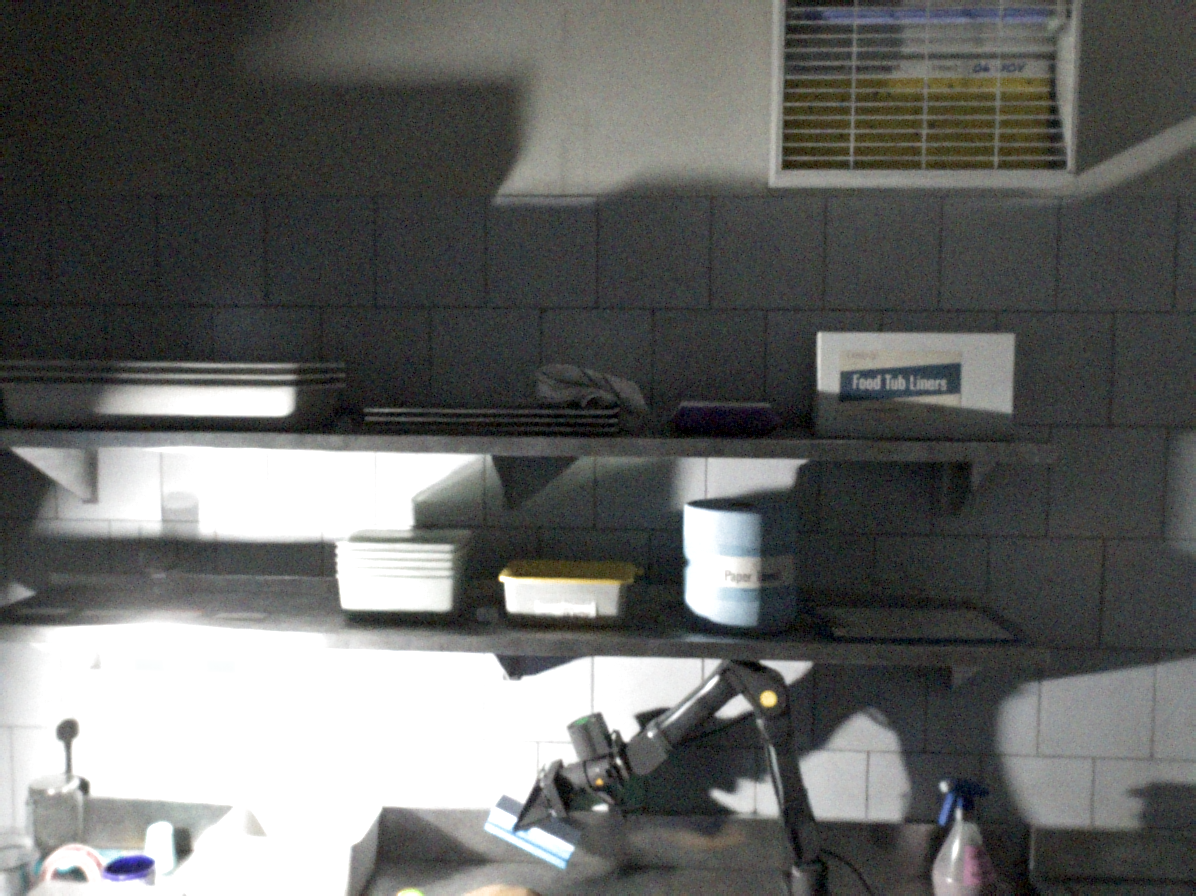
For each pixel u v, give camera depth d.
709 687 1.938
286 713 2.134
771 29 1.996
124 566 2.132
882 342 1.775
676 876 2.055
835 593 2.044
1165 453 2.007
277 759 2.141
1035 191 1.990
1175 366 1.995
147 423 1.824
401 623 1.873
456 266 2.055
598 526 2.075
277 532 2.110
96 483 2.118
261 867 1.925
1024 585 2.038
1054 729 2.053
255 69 2.053
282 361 2.086
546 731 2.108
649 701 2.092
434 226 2.052
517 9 2.019
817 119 1.977
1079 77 1.972
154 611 1.942
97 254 2.092
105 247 2.090
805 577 2.059
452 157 2.044
